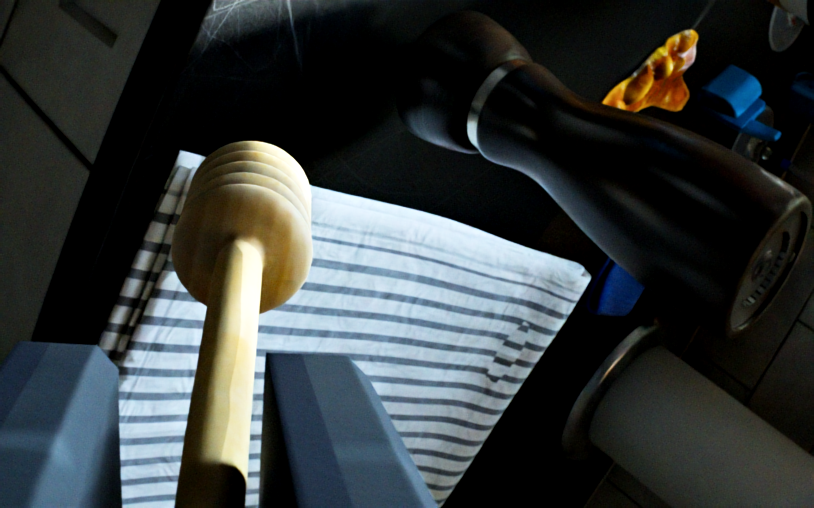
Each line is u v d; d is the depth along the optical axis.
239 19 0.325
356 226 0.417
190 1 0.318
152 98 0.327
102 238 0.340
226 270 0.120
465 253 0.487
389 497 0.052
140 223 0.344
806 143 0.768
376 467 0.056
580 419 0.713
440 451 0.582
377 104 0.396
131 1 0.397
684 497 0.671
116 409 0.076
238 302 0.112
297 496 0.051
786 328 0.769
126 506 0.413
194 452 0.084
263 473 0.079
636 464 0.703
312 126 0.378
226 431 0.087
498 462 0.681
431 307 0.494
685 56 0.543
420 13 0.384
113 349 0.363
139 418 0.387
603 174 0.306
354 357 0.474
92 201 0.347
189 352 0.388
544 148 0.329
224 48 0.328
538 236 0.544
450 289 0.495
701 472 0.658
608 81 0.508
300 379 0.073
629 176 0.298
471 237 0.487
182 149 0.339
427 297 0.486
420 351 0.513
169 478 0.426
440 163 0.446
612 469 0.867
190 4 0.318
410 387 0.526
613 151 0.306
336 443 0.060
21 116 0.442
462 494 0.670
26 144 0.436
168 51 0.324
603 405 0.717
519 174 0.496
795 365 0.761
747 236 0.270
